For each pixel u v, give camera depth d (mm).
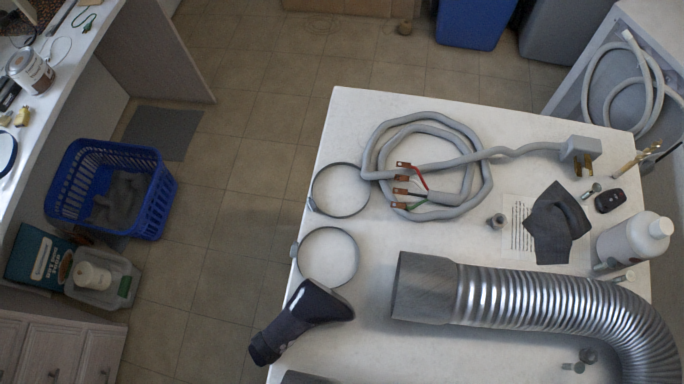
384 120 743
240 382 1440
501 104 1908
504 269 542
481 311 507
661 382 441
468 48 2064
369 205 674
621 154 691
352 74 2024
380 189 686
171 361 1478
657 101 1020
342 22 2190
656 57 993
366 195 682
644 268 598
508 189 674
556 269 610
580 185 669
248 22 2236
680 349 620
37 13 1103
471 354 566
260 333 557
